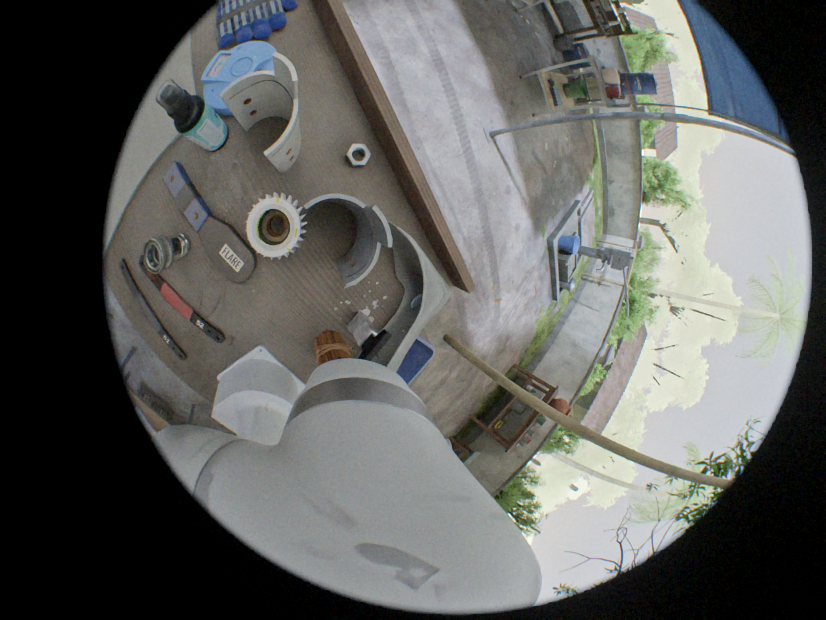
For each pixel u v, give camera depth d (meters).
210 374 0.123
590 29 1.215
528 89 1.546
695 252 7.397
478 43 1.041
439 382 1.694
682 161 7.161
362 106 0.213
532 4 0.930
